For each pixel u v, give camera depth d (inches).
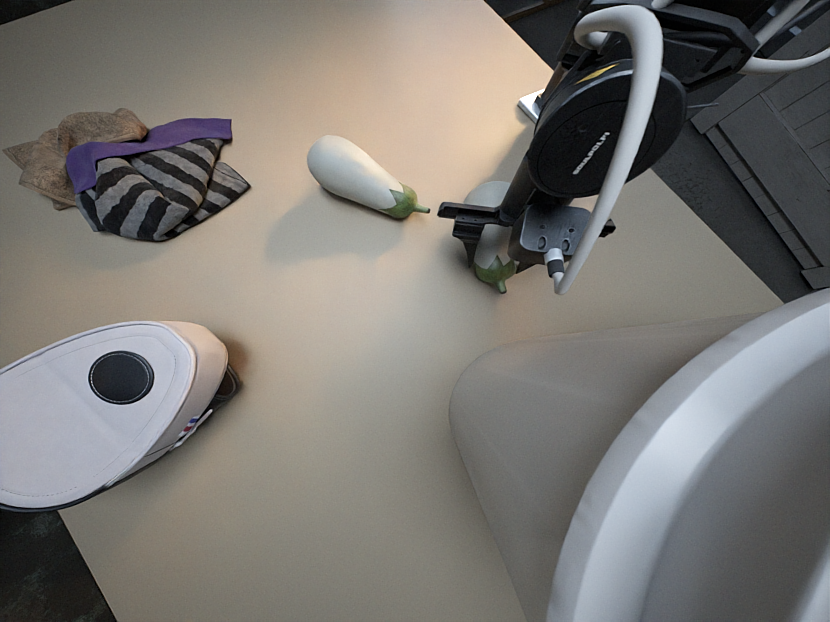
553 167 5.46
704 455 2.37
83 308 13.80
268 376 13.30
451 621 11.80
